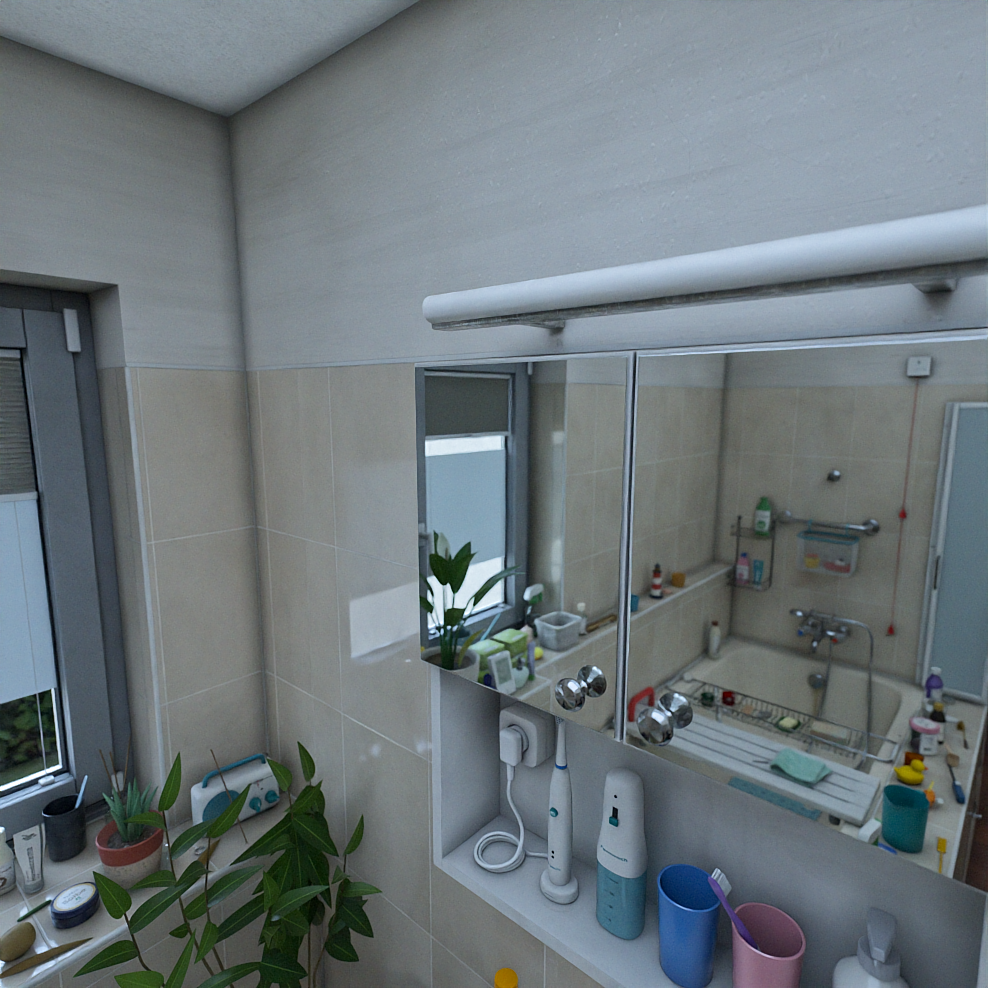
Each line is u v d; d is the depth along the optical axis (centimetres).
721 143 64.6
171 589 127.4
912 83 54.0
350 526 115.7
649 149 69.7
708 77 64.8
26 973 100.5
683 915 66.3
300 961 137.1
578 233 76.8
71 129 107.6
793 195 60.8
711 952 67.4
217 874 120.1
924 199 54.3
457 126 87.5
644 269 51.6
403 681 110.6
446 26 86.7
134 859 115.0
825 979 66.2
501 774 94.5
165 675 128.4
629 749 78.7
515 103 80.7
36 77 103.6
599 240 75.0
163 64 107.0
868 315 57.9
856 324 58.6
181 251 122.3
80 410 126.2
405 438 102.5
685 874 72.2
